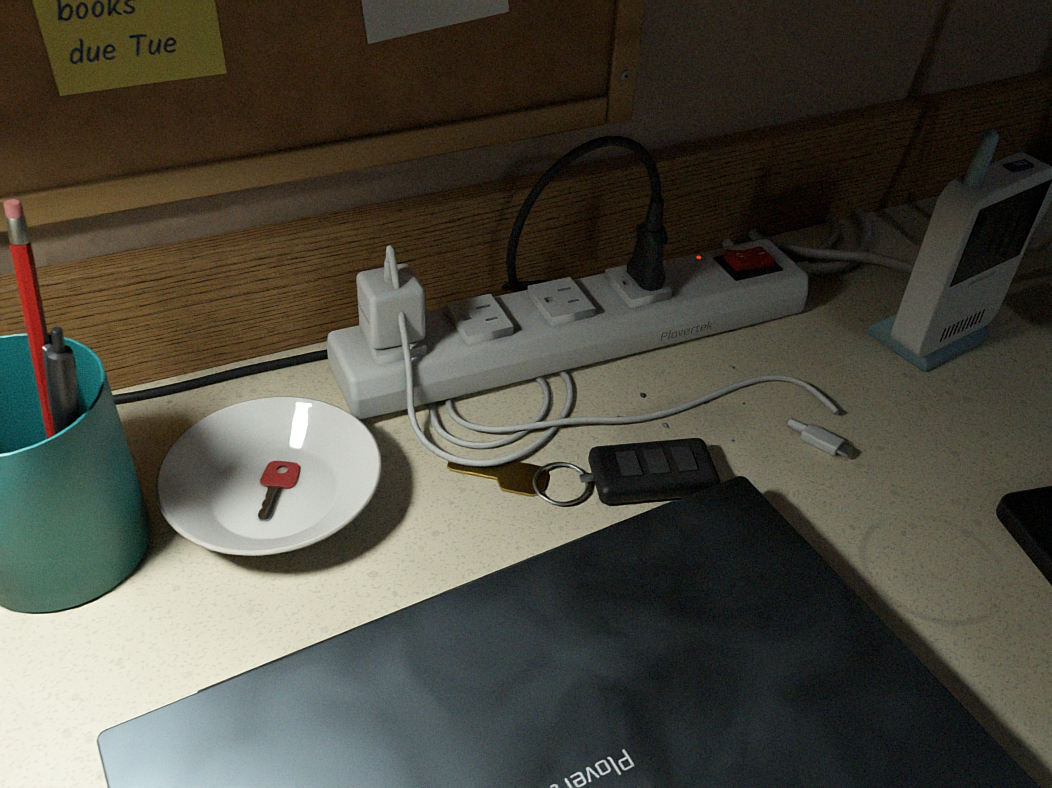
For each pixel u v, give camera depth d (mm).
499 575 472
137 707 438
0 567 450
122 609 475
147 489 531
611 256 679
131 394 576
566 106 594
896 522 532
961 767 410
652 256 603
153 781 394
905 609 491
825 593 471
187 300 568
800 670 440
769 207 712
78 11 460
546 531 519
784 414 591
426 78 550
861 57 686
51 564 452
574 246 660
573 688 430
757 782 402
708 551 487
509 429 564
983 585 503
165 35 482
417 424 559
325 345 623
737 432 578
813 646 450
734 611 462
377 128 557
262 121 527
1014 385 618
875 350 638
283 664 433
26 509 428
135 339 570
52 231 531
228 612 476
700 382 610
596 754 408
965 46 719
